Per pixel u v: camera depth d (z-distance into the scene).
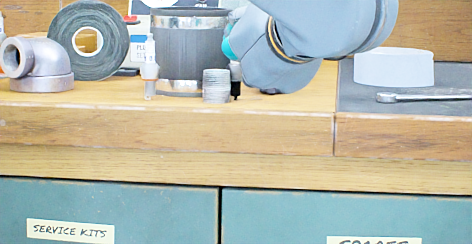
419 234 1.077
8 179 1.126
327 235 1.090
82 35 1.575
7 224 1.136
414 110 1.075
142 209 1.111
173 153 1.098
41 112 1.080
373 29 0.744
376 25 0.742
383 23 0.745
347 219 1.084
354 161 1.074
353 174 1.077
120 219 1.117
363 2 0.717
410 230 1.077
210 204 1.100
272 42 0.837
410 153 1.037
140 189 1.107
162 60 1.148
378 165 1.072
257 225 1.098
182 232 1.110
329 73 1.413
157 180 1.106
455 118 1.027
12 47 1.169
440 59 1.616
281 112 1.048
